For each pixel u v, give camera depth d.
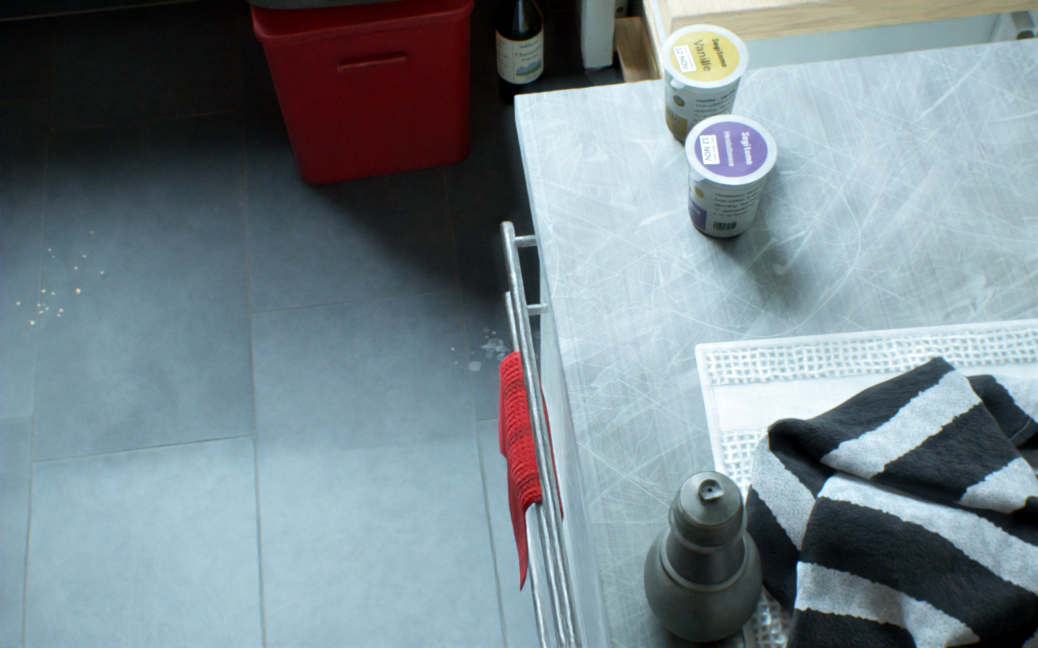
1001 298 1.151
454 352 2.197
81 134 2.439
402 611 1.976
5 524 2.054
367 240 2.312
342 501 2.066
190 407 2.152
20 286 2.274
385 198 2.357
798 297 1.154
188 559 2.021
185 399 2.160
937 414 1.040
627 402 1.105
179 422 2.139
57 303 2.256
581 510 1.342
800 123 1.251
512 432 1.326
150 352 2.205
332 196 2.361
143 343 2.214
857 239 1.184
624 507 1.058
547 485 1.164
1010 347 1.123
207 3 2.600
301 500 2.068
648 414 1.099
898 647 0.984
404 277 2.273
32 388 2.174
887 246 1.180
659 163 1.229
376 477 2.086
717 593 0.937
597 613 1.306
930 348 1.124
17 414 2.150
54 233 2.328
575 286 1.163
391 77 2.186
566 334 1.139
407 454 2.105
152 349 2.208
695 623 0.953
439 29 2.119
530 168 1.228
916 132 1.244
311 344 2.209
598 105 1.265
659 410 1.101
